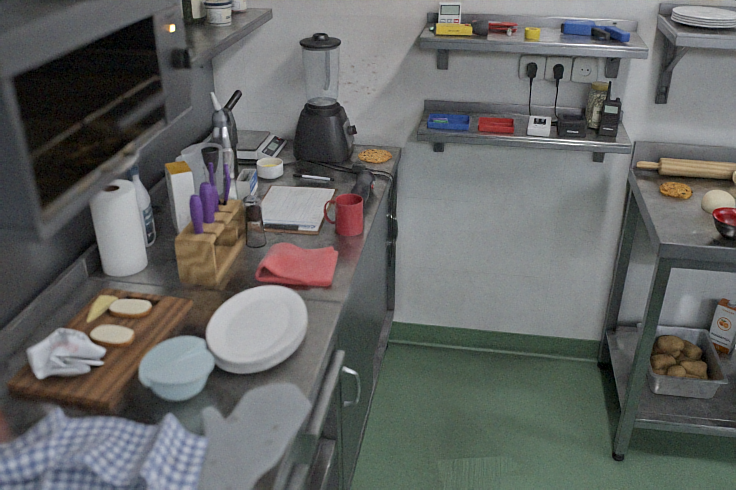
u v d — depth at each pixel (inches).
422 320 119.16
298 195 89.22
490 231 109.24
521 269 111.43
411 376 113.59
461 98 100.20
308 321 65.18
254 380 57.76
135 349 60.07
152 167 87.68
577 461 97.16
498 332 117.57
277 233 80.51
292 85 103.55
